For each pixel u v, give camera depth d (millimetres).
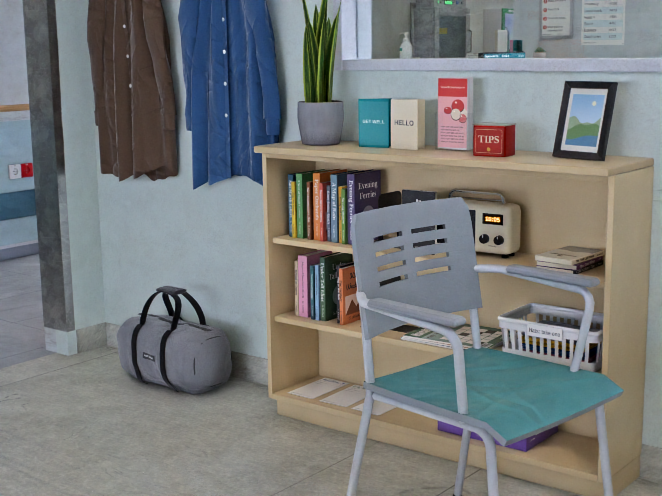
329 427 3469
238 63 3679
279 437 3395
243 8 3612
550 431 3118
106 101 4142
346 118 3507
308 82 3359
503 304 3230
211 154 3794
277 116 3609
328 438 3380
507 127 2926
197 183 3876
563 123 2898
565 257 2870
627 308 2833
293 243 3415
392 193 3297
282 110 3674
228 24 3679
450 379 2532
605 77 2926
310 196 3390
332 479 3060
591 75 2950
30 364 4219
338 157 3169
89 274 4374
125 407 3699
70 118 4215
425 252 2650
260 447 3312
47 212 4268
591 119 2837
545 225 3099
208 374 3754
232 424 3518
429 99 3294
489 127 2942
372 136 3267
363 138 3284
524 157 2924
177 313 3810
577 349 2547
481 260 3055
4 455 3274
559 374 2543
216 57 3699
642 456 3026
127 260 4315
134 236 4265
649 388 2987
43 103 4175
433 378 2532
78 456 3259
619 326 2803
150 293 4258
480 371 2590
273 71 3586
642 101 2871
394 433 3303
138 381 3986
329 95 3351
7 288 5571
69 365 4199
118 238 4329
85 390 3889
